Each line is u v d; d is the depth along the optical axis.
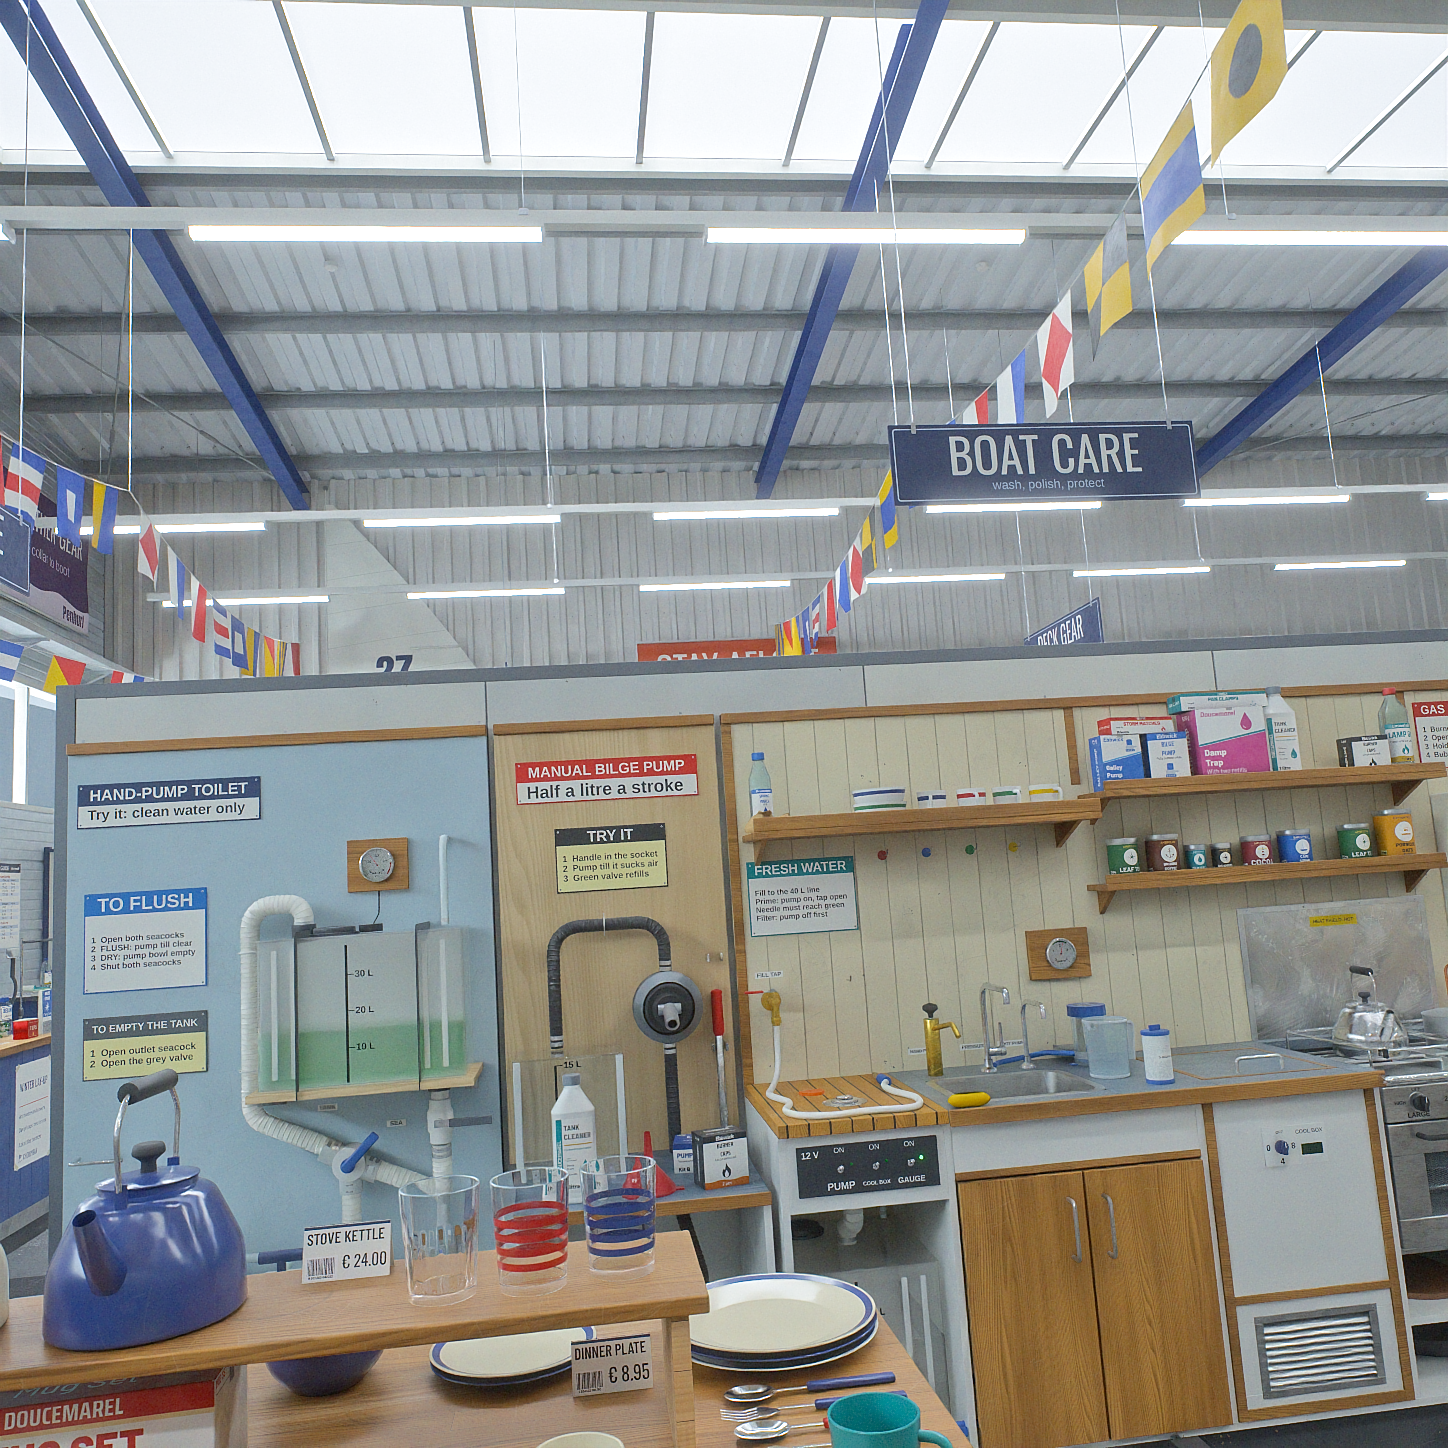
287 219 5.121
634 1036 3.213
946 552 13.426
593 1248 1.194
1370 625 13.931
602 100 7.520
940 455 5.108
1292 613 13.835
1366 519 14.090
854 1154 2.691
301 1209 3.052
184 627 12.318
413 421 11.676
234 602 11.178
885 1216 3.127
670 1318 1.134
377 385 10.957
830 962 3.305
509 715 3.339
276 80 7.147
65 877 3.138
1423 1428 2.812
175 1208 1.141
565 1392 1.328
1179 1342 2.706
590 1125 2.722
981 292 10.148
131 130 7.516
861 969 3.312
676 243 9.148
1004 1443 2.628
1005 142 8.233
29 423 10.713
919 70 7.129
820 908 3.319
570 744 3.307
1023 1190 2.714
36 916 10.395
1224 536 13.869
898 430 5.101
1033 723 3.476
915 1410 1.041
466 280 9.478
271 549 12.541
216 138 7.647
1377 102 8.055
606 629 12.843
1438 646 3.714
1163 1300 2.715
